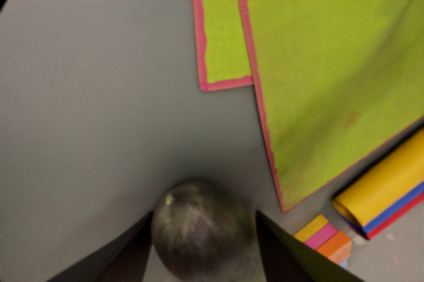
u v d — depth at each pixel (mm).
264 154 124
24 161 68
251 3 70
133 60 65
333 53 96
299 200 183
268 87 93
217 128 97
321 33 89
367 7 88
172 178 101
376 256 329
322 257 58
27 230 82
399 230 335
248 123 104
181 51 70
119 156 82
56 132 67
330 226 221
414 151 192
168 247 69
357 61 105
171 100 79
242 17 71
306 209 208
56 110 64
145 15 60
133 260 69
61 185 78
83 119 68
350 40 94
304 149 139
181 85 77
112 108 70
